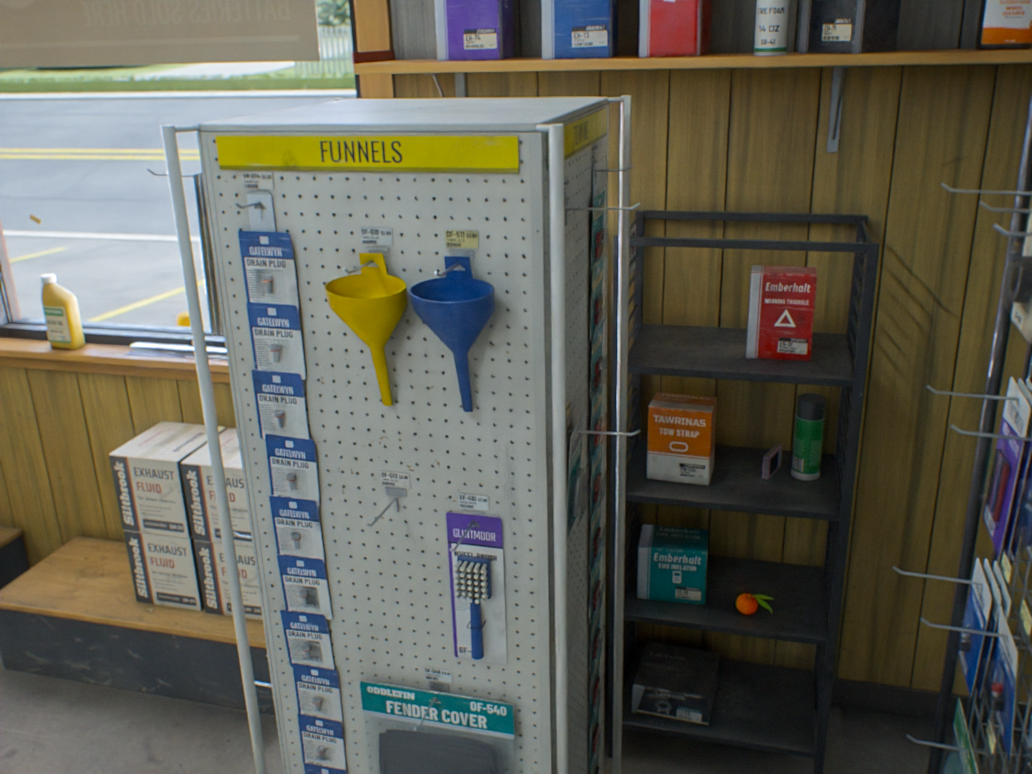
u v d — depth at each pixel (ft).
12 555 10.748
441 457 4.786
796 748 7.829
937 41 6.863
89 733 8.802
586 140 5.021
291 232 4.578
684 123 7.506
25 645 9.543
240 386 4.957
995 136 6.972
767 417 8.143
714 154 7.527
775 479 7.599
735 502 7.248
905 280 7.474
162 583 9.176
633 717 8.232
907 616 8.428
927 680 8.587
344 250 4.538
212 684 9.047
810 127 7.277
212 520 8.728
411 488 4.895
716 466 7.852
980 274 7.317
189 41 8.603
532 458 4.653
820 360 7.065
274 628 5.461
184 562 9.008
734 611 7.792
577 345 5.211
